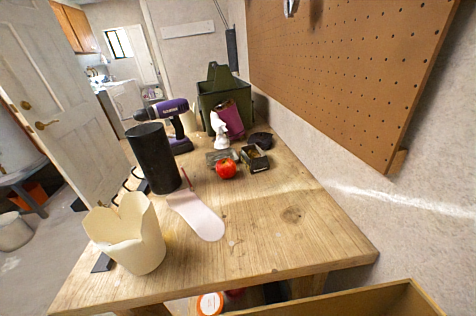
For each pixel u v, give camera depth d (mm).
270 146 703
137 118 651
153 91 4819
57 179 2370
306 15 402
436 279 247
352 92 306
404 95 224
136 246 302
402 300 196
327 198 459
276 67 632
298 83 491
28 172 1767
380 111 260
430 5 184
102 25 4145
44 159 1953
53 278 1300
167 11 1621
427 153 232
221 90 776
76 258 1415
